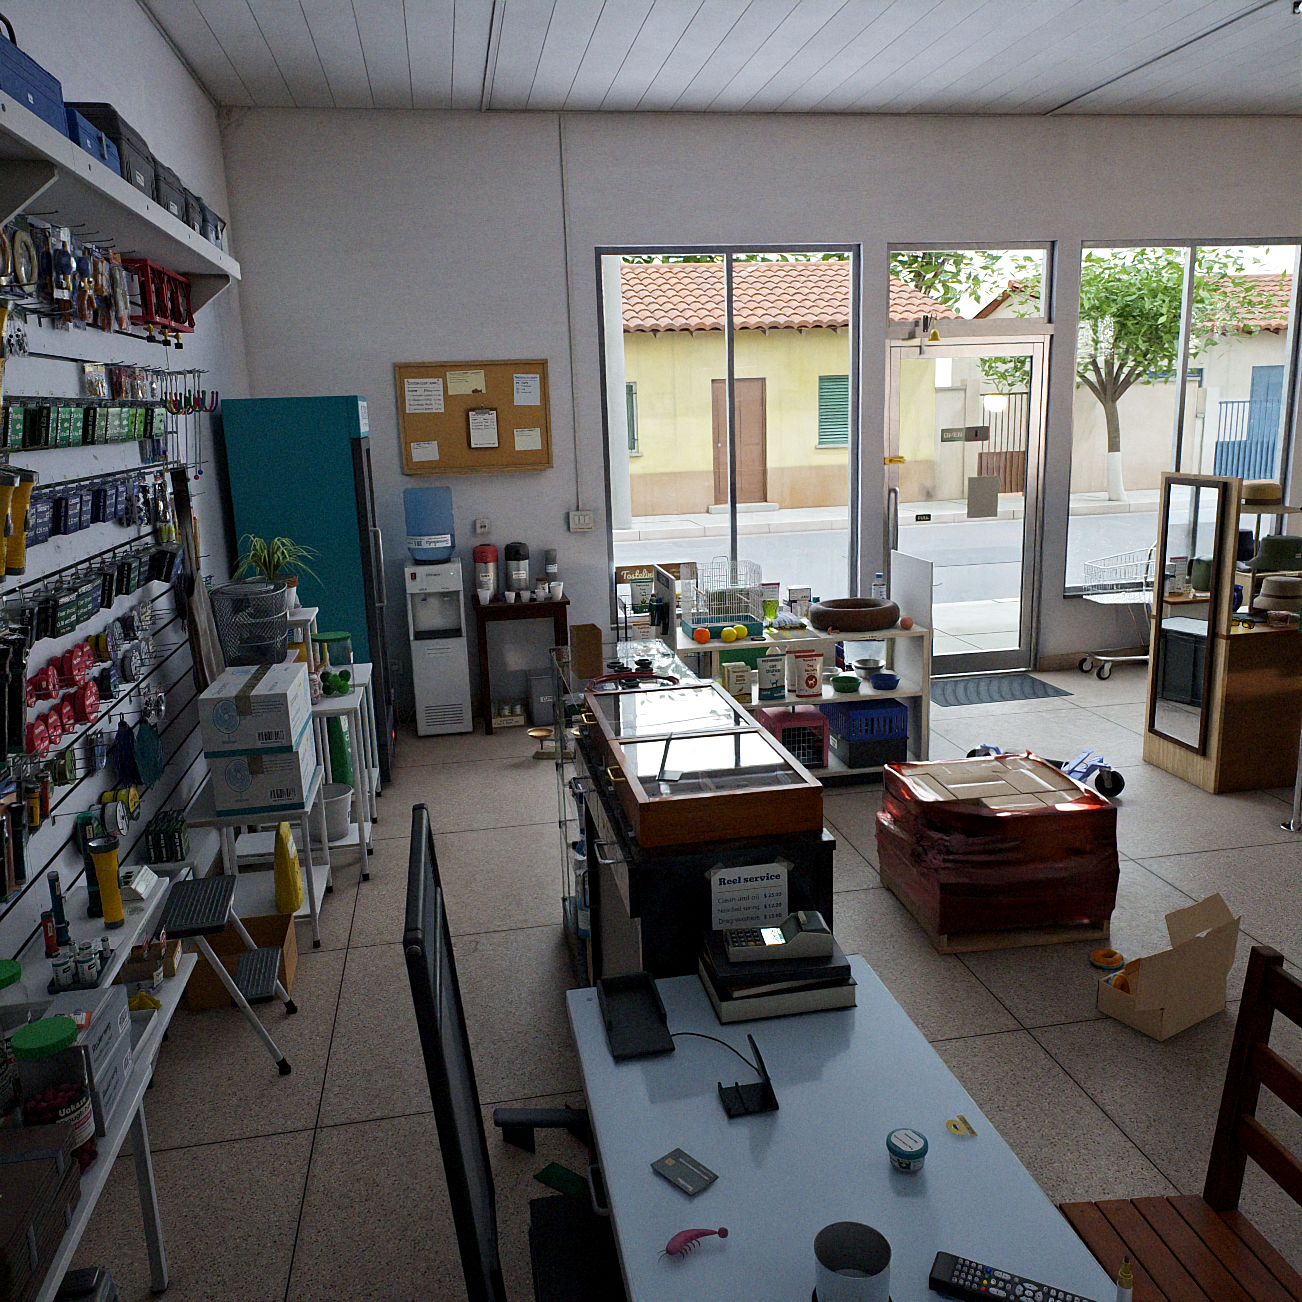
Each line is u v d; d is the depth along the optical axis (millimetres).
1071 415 7001
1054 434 7007
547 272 6257
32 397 2836
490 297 6230
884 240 6561
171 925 3012
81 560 3114
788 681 5267
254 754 3685
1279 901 3968
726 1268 1392
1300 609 5055
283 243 5984
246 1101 3018
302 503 5115
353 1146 2816
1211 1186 1892
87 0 3616
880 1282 1273
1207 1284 1730
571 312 6314
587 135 6146
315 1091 3050
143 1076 2266
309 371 6140
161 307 3762
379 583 5793
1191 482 4980
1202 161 6811
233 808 3719
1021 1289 1309
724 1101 1693
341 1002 3504
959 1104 1695
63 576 2901
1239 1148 1861
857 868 4360
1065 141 6633
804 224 6458
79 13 3518
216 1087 3086
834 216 6480
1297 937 3709
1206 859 4337
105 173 2525
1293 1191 1724
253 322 6038
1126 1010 3226
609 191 6227
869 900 4081
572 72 5400
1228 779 5017
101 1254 2487
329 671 4865
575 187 6191
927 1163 1568
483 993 3526
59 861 2752
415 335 6201
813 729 5442
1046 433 7028
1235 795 4998
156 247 3479
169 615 3969
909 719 5466
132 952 2885
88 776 3004
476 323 6245
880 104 6198
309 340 6107
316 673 4727
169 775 3815
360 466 5127
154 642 3638
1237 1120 1849
